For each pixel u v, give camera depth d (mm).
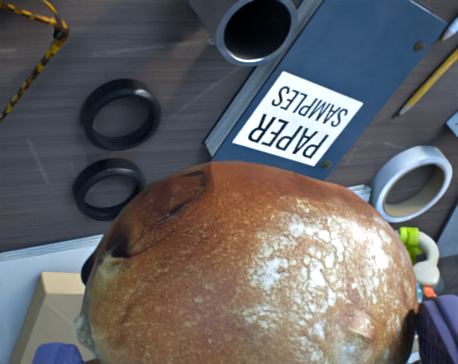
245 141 596
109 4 487
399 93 662
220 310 175
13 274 629
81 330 202
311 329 175
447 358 170
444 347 174
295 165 640
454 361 166
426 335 192
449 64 649
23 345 675
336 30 547
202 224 184
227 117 591
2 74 493
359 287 185
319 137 626
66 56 504
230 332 174
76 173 585
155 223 191
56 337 673
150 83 549
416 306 205
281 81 564
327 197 198
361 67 585
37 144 549
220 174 198
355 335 179
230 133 583
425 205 777
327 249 185
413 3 556
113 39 509
